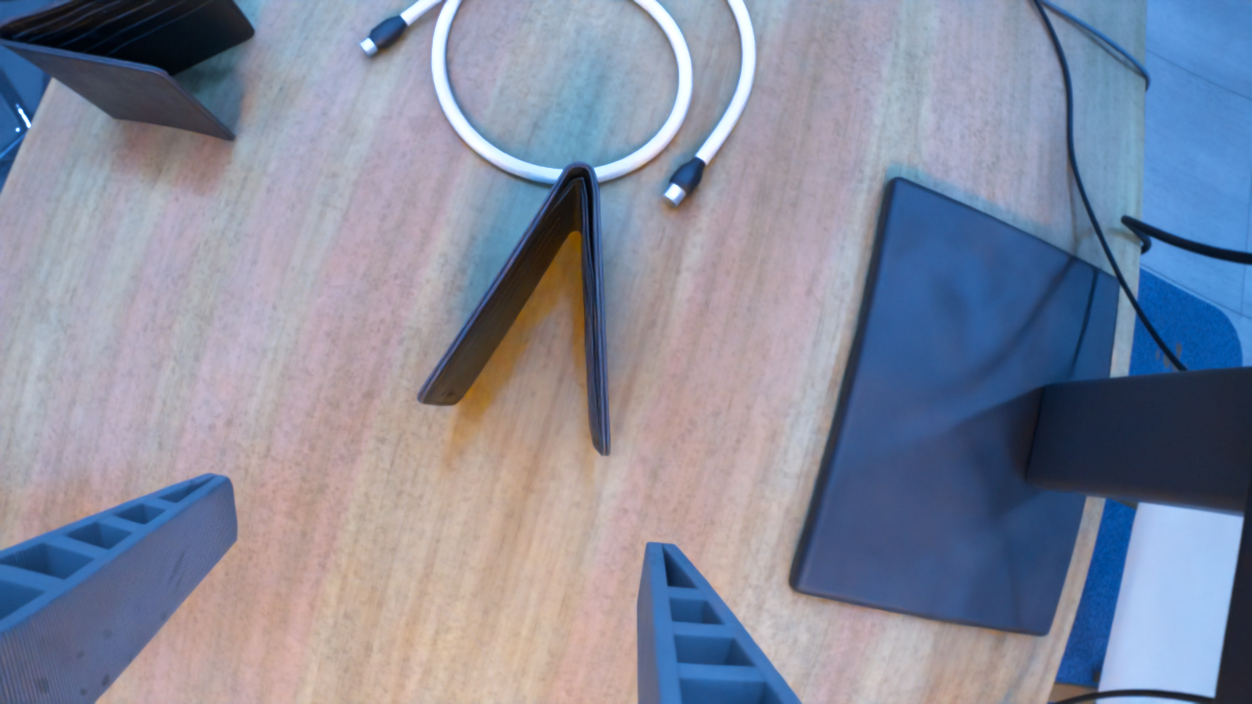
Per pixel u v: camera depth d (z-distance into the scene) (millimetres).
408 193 329
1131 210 362
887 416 320
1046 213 355
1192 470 207
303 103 330
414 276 324
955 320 328
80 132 318
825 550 310
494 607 310
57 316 306
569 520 317
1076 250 355
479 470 317
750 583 320
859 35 358
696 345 331
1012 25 370
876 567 311
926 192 334
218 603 298
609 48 345
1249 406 190
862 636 321
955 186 351
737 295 335
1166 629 631
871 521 313
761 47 351
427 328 322
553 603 312
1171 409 226
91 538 74
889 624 322
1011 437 324
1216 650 641
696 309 333
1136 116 372
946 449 320
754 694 68
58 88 320
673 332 330
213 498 94
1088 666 1072
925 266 330
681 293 333
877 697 317
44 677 55
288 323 317
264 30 333
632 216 335
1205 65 1257
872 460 317
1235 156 1234
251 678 295
